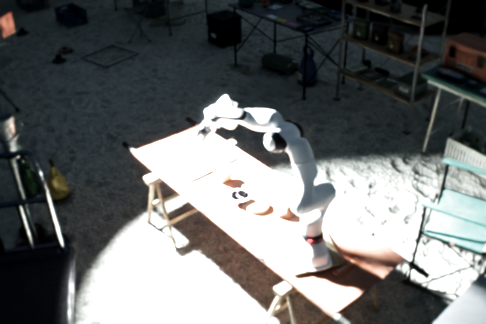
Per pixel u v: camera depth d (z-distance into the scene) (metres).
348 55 6.394
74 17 7.385
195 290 3.277
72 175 4.323
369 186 4.170
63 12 7.377
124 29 7.264
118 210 3.940
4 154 2.821
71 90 5.667
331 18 5.344
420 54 4.436
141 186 4.192
